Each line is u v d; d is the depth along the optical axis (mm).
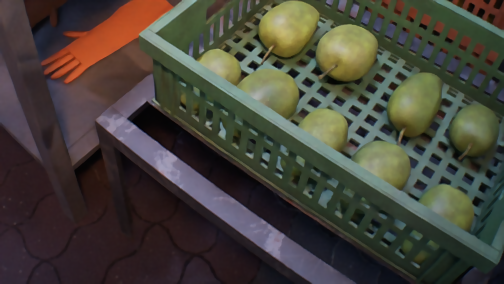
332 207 667
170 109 795
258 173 739
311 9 896
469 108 760
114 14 1272
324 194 717
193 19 791
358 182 582
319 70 882
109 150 843
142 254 1070
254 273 1051
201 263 1063
